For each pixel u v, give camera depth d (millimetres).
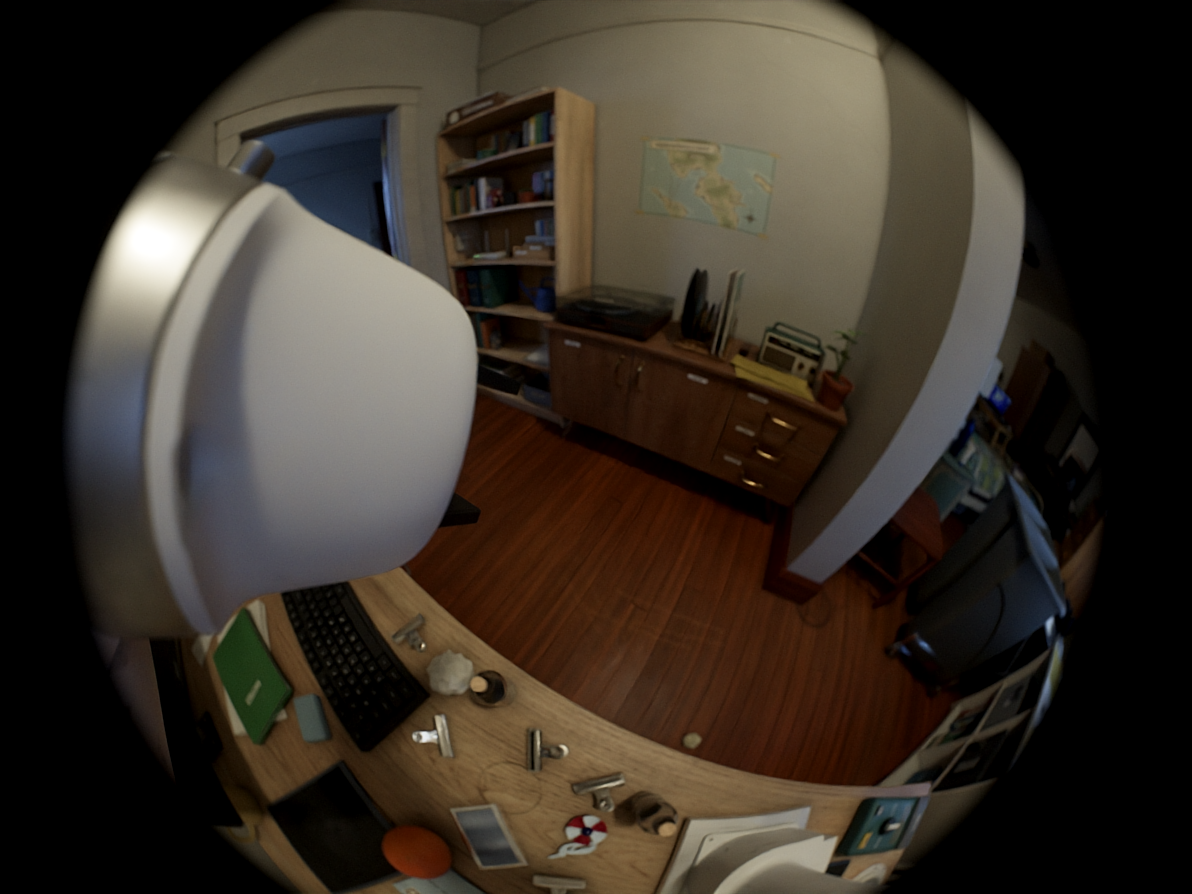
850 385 810
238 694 150
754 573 1162
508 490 1502
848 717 604
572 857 130
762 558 1213
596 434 1828
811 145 516
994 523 406
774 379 963
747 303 1157
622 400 1343
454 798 177
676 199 1004
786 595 1042
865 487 641
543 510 1419
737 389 1021
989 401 994
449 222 1343
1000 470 763
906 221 380
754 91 448
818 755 529
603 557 1245
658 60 486
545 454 1696
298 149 985
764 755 599
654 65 517
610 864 121
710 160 801
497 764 222
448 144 990
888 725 490
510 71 695
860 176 481
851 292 835
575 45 501
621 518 1392
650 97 669
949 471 852
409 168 933
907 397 476
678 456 1361
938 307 319
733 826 136
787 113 459
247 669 190
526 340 1948
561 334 1292
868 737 495
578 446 1748
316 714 196
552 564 1217
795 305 1032
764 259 987
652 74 563
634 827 162
